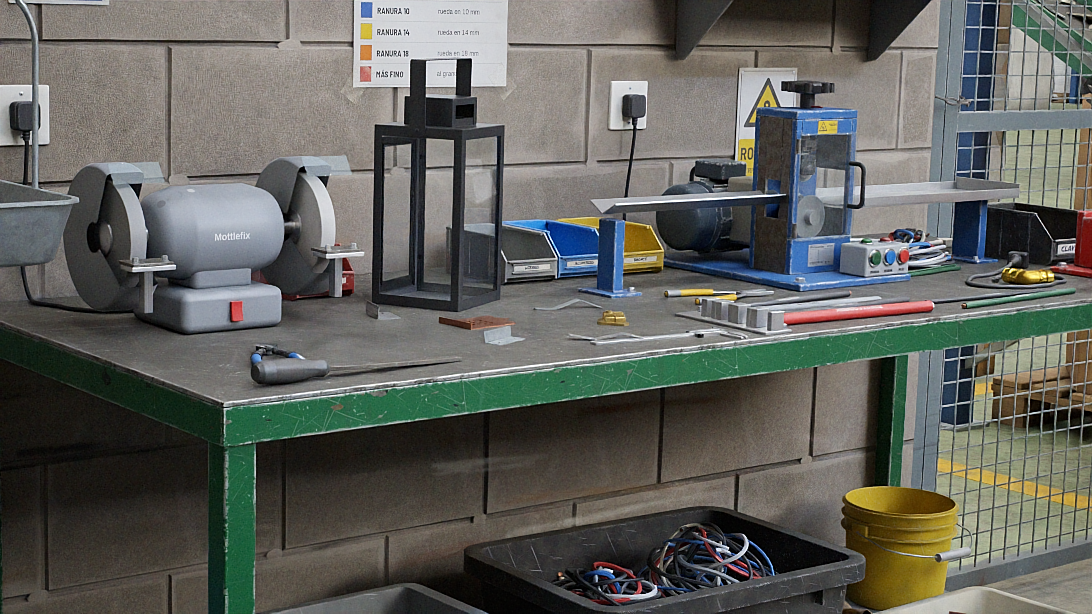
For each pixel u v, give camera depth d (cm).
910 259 338.7
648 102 346.0
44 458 284.4
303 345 248.9
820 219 323.5
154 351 241.9
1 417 278.8
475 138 277.8
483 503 336.6
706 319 275.7
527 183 331.7
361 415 225.4
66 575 288.8
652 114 347.0
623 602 298.1
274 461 308.6
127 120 284.4
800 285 306.7
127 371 231.5
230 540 217.4
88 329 255.7
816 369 383.2
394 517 324.3
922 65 389.9
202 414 217.8
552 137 333.8
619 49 340.7
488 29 321.8
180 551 300.3
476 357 244.3
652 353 252.3
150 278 245.1
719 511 337.4
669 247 354.4
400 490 324.3
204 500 301.6
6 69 272.0
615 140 342.6
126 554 294.5
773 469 379.4
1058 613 349.4
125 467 292.2
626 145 344.3
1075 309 306.9
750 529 331.3
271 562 310.6
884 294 307.0
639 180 347.4
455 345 252.1
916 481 411.3
